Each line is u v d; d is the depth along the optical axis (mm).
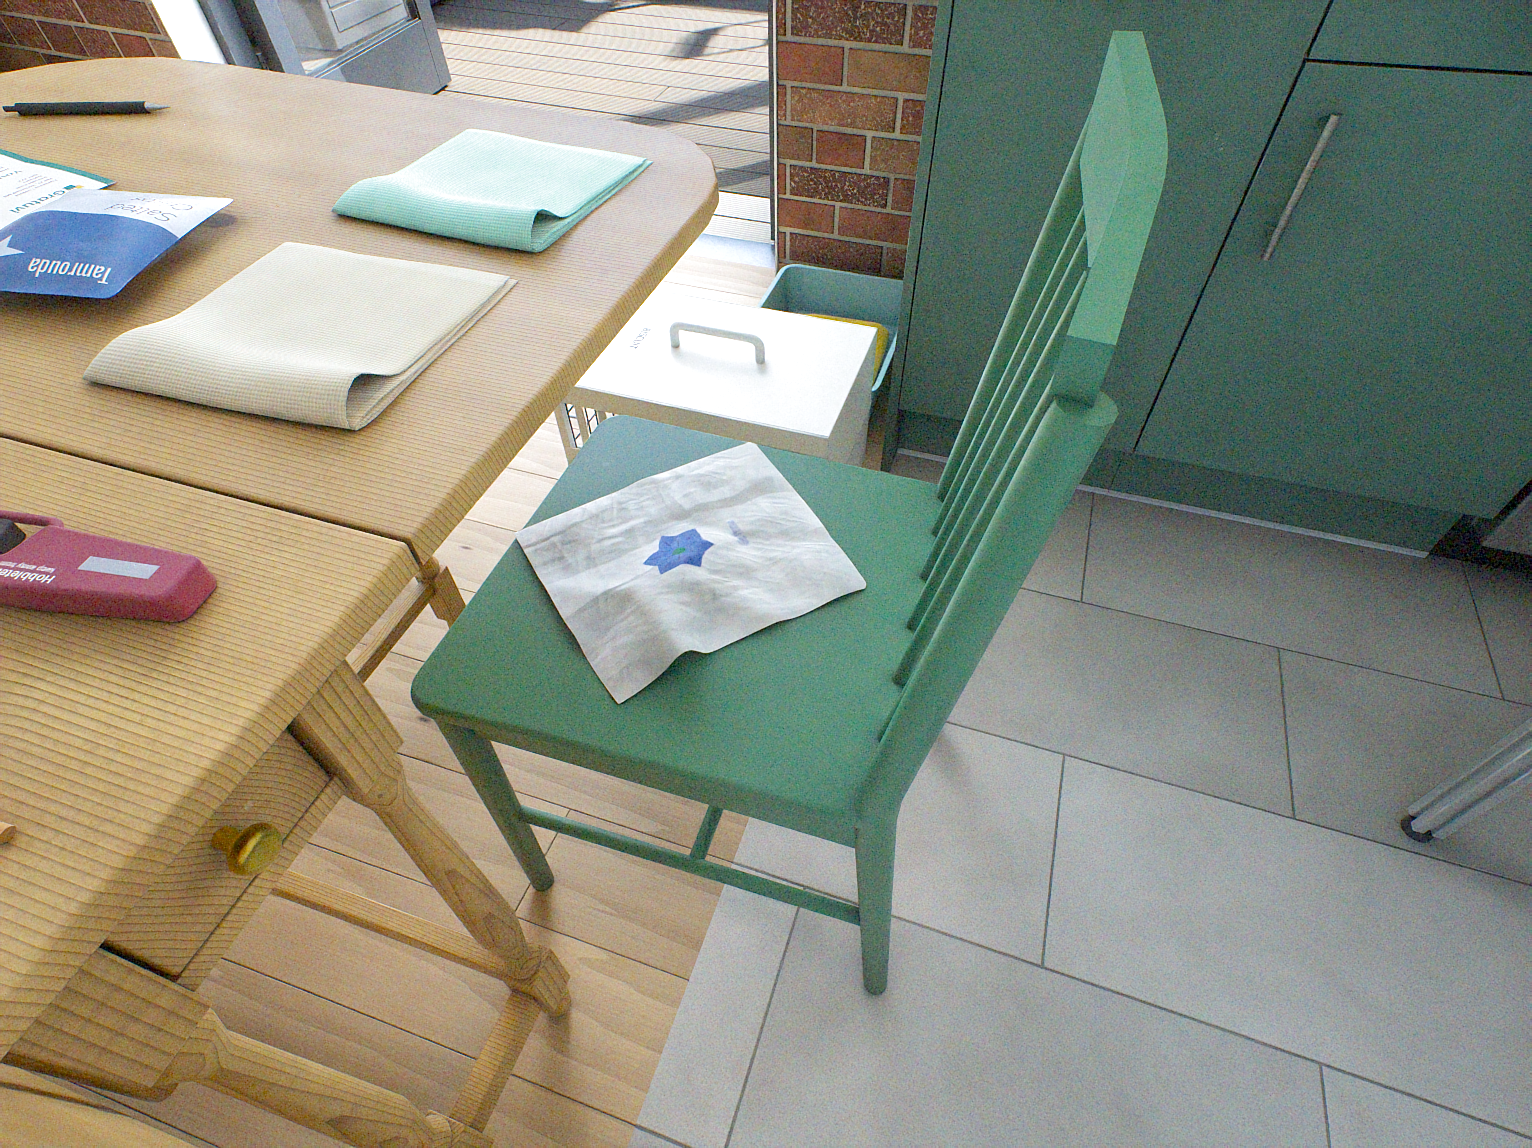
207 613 385
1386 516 1375
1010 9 980
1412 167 971
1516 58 880
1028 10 976
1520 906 1027
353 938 1009
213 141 751
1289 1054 922
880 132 1680
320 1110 533
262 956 997
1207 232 1086
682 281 2044
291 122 782
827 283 1875
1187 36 947
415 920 890
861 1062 916
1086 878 1048
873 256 1872
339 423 466
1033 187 1113
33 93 823
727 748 665
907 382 1403
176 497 438
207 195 678
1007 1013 947
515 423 482
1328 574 1385
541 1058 921
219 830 401
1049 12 971
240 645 373
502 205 621
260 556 409
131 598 369
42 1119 556
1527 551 1261
